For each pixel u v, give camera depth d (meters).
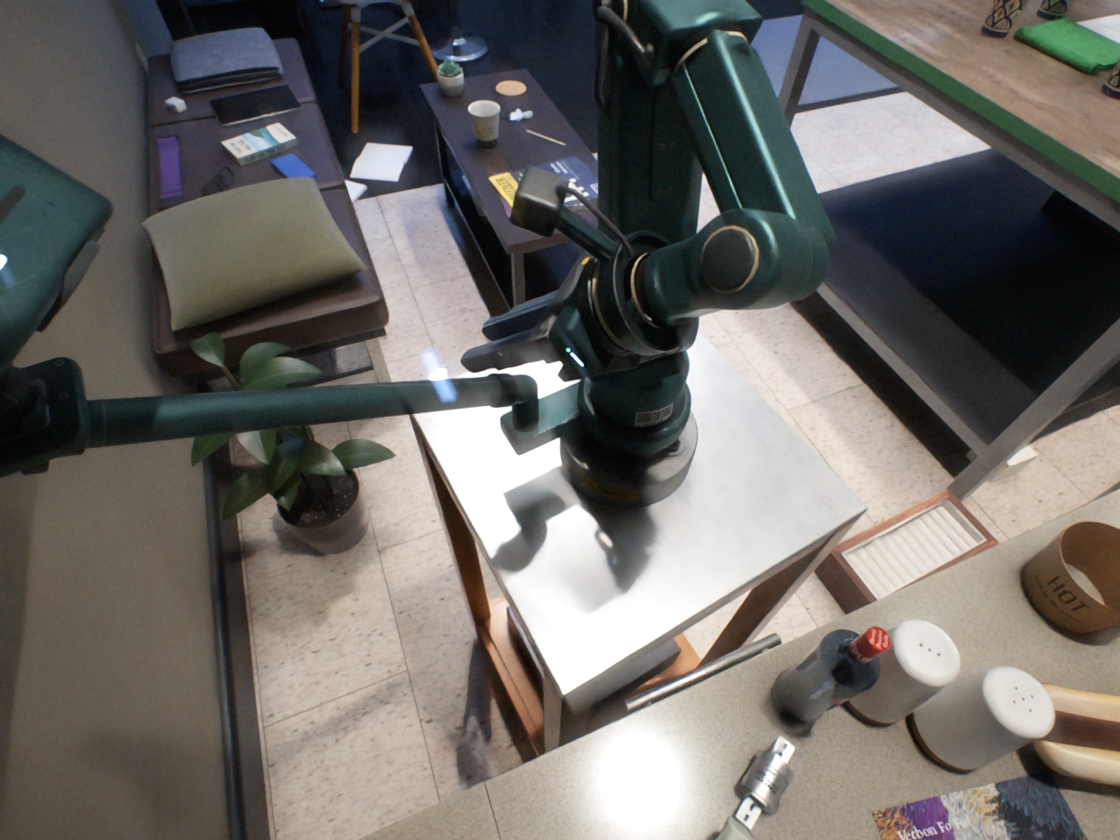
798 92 1.767
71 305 1.089
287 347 1.199
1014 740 0.406
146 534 1.101
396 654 1.390
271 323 1.379
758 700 0.496
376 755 1.269
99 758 0.787
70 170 1.265
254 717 1.284
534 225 0.322
